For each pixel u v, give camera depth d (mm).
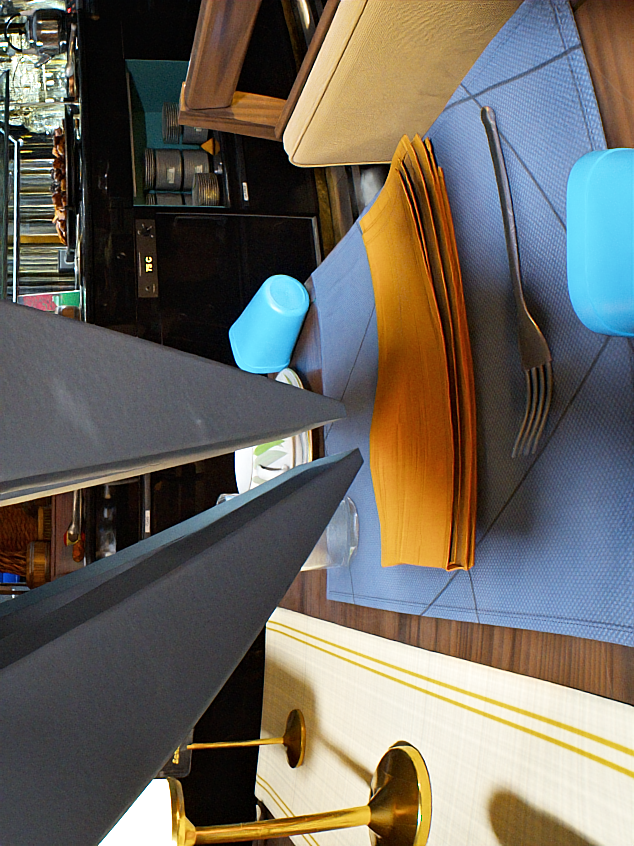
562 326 287
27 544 3084
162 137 3208
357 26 446
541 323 307
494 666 338
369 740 507
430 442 420
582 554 265
